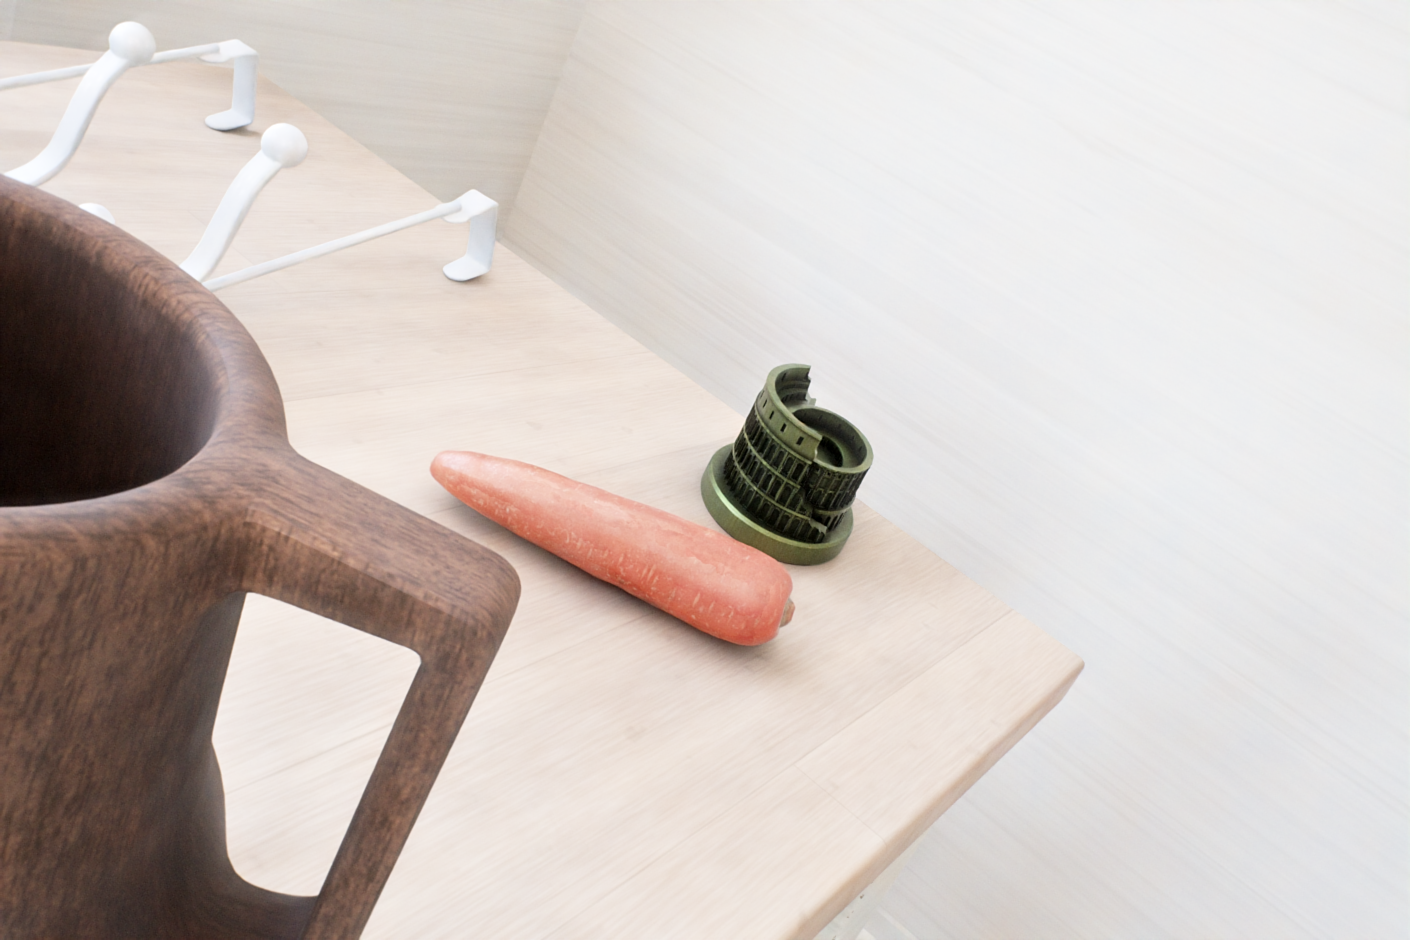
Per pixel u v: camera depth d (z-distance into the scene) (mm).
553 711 443
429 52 1171
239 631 413
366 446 541
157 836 208
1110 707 1118
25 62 748
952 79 1104
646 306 1318
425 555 188
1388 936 1024
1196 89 1000
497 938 351
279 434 197
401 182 839
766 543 600
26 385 233
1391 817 1008
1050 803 1164
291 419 535
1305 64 956
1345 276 964
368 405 571
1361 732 1010
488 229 734
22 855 178
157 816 205
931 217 1135
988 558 1158
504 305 734
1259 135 981
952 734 538
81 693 170
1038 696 598
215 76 866
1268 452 1014
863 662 558
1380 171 941
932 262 1141
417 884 355
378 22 1106
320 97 1105
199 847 226
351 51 1102
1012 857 1193
